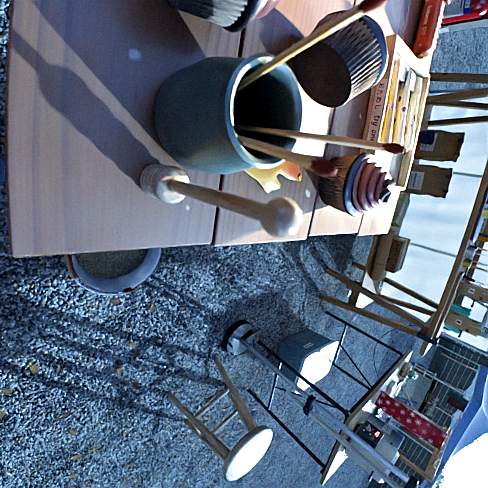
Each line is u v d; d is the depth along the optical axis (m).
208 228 0.189
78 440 1.011
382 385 1.364
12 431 0.818
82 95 0.116
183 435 1.477
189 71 0.116
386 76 0.261
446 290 1.335
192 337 1.272
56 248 0.129
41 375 0.861
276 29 0.175
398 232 1.958
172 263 1.076
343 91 0.177
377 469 0.864
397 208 1.654
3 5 0.525
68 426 0.964
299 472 3.391
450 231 1.836
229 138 0.105
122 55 0.122
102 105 0.123
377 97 0.272
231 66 0.103
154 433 1.299
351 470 7.025
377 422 1.364
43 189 0.118
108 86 0.122
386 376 1.439
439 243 1.897
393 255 1.808
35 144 0.110
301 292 1.853
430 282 1.953
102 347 0.981
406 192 1.731
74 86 0.113
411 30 0.302
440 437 1.166
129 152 0.139
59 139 0.116
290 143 0.128
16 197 0.111
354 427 1.226
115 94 0.126
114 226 0.146
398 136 0.314
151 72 0.133
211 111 0.106
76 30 0.106
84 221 0.134
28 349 0.799
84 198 0.131
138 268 0.796
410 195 2.036
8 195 0.110
